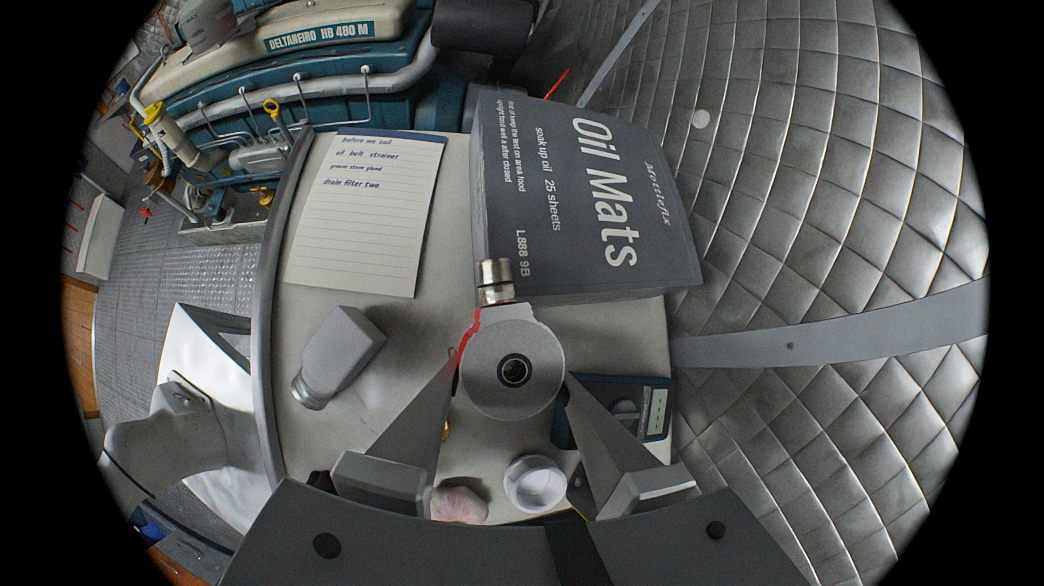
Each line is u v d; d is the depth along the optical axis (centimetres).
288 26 23.1
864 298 10.1
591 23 47.5
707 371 28.1
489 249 18.5
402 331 23.5
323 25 27.2
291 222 21.5
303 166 22.9
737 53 17.8
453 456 22.1
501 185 20.0
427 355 23.8
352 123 54.5
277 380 18.0
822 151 12.5
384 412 21.1
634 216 23.8
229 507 16.2
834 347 12.8
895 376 5.9
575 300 24.8
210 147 37.0
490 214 19.1
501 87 72.6
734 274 25.1
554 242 20.3
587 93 54.2
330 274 21.5
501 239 19.0
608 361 29.6
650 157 27.4
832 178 12.2
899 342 6.1
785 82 13.7
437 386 10.8
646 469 6.7
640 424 25.2
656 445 29.2
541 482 23.3
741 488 18.9
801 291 16.9
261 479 22.1
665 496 5.7
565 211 21.3
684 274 24.5
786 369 17.7
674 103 30.6
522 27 39.4
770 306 20.4
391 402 21.6
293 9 23.0
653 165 27.2
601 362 29.3
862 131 7.5
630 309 32.2
